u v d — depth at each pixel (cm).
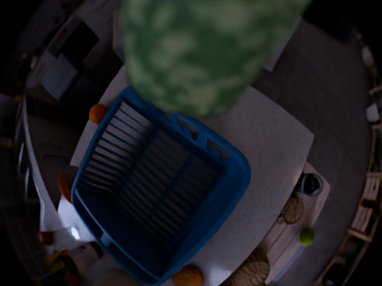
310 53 111.9
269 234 36.9
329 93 102.7
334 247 75.7
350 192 82.6
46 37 80.9
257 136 29.2
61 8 69.6
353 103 92.3
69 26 82.1
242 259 25.7
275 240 36.0
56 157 65.9
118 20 46.3
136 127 34.1
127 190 32.4
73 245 33.6
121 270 28.9
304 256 85.8
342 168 90.3
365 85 84.9
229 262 26.1
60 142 82.8
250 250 25.8
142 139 33.4
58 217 36.3
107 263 30.6
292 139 27.6
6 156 50.3
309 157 101.7
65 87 77.3
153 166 32.0
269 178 27.6
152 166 32.1
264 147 28.6
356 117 89.8
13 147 61.2
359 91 89.3
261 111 29.7
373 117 67.7
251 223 26.8
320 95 105.2
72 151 89.1
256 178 28.1
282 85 114.5
